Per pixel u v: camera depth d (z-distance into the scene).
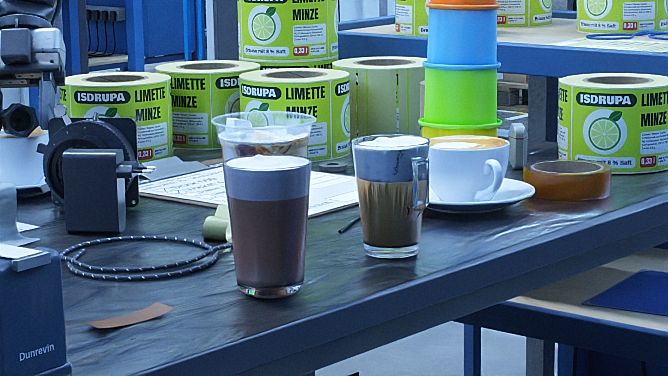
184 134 2.130
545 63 2.190
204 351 1.221
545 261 1.575
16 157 1.814
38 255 1.112
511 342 4.154
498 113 8.130
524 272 1.548
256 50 2.237
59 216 1.718
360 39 2.401
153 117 2.020
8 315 1.100
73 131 1.719
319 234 1.612
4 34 1.789
